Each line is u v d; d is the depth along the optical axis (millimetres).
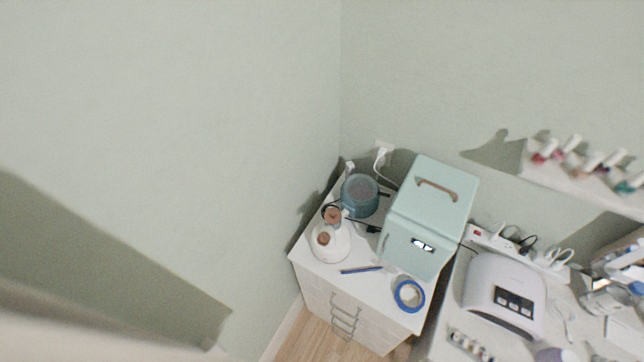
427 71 705
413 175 788
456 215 710
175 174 443
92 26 281
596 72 538
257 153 621
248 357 1084
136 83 339
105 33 293
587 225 781
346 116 961
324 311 1253
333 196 1064
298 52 615
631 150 599
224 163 536
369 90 836
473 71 650
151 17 326
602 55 516
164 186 433
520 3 523
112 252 396
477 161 818
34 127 271
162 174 421
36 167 284
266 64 536
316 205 1122
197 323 665
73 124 298
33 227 301
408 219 718
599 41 505
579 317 807
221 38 423
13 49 240
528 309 735
